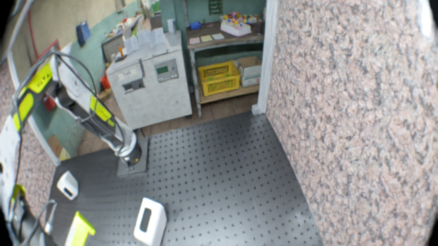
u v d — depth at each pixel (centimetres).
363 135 19.1
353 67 19.5
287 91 46.1
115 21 327.5
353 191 21.7
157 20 365.2
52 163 44.4
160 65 141.8
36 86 7.8
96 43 238.0
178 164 52.5
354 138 21.7
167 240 36.3
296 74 39.6
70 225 31.2
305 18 29.9
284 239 34.9
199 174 50.0
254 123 63.0
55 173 44.6
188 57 213.2
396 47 8.2
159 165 52.3
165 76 150.4
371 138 17.0
